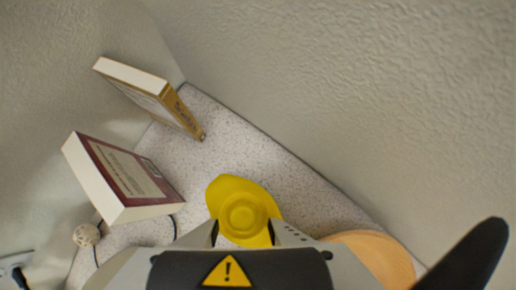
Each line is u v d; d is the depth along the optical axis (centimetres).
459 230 15.1
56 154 17.9
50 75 11.5
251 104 26.3
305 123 21.6
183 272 5.0
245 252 6.1
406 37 6.2
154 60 23.4
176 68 28.8
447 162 10.6
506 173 6.5
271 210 17.6
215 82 26.5
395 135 13.0
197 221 32.5
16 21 5.0
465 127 7.4
